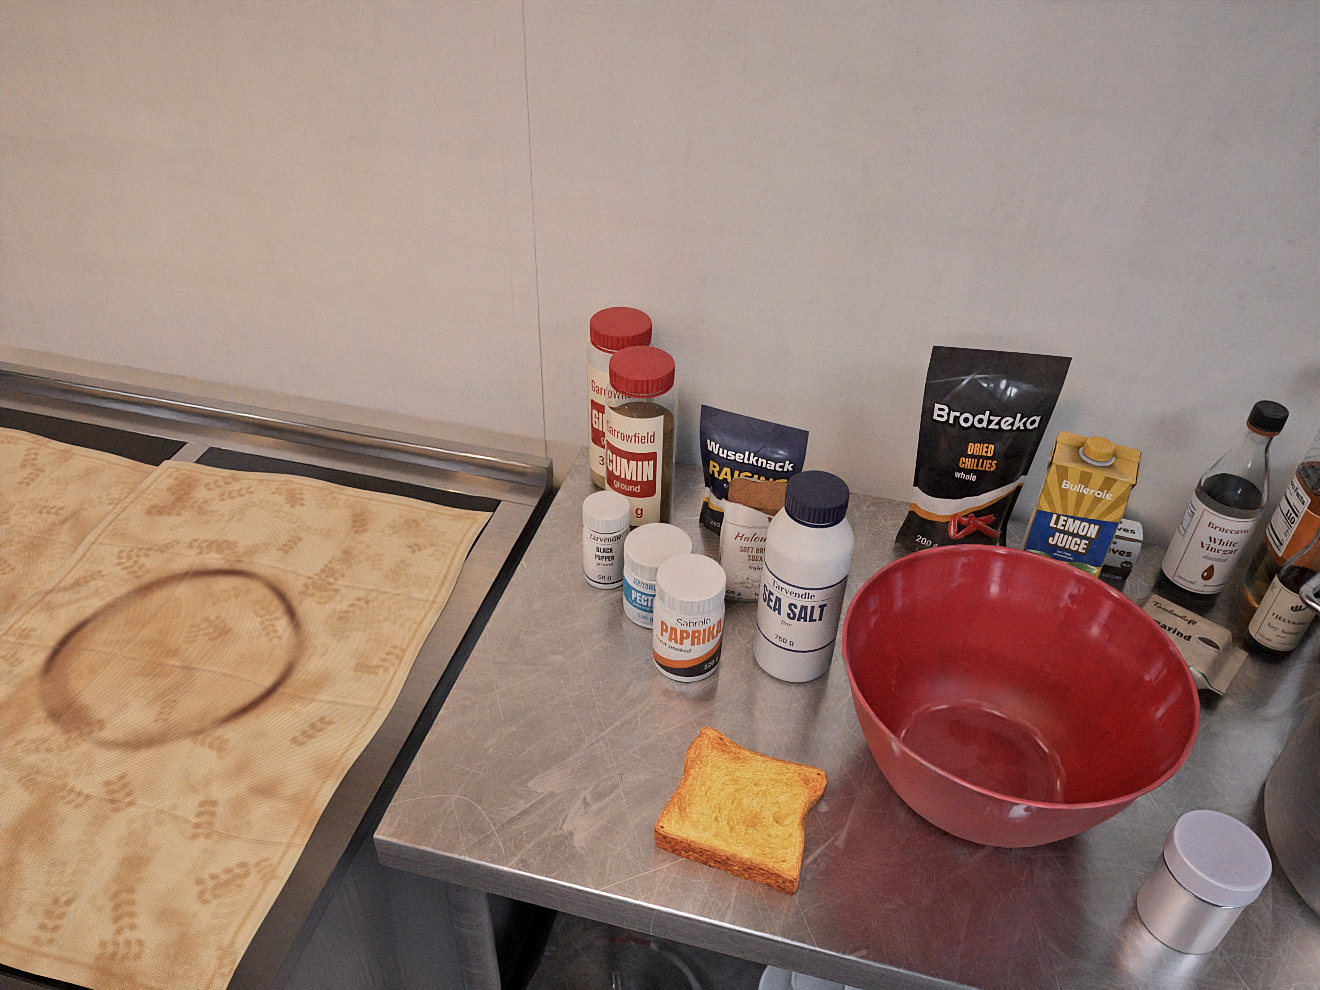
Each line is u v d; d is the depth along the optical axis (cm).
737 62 99.9
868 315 112.5
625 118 106.1
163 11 111.8
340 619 106.7
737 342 118.6
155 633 104.5
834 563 91.8
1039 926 82.2
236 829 87.1
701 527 119.9
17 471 124.7
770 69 99.6
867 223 106.3
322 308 130.7
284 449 129.7
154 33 113.6
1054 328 108.1
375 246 123.1
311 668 101.4
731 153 105.5
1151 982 78.9
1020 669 98.1
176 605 107.7
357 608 108.0
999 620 97.9
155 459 127.4
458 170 114.4
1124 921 82.7
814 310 113.7
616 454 110.8
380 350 132.5
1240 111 91.6
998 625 98.1
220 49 112.8
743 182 107.0
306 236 124.7
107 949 78.7
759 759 91.4
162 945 79.1
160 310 137.8
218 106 117.1
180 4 110.8
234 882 83.3
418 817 88.6
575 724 96.9
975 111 97.2
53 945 78.8
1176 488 115.7
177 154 122.3
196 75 115.4
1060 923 82.5
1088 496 96.6
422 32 106.0
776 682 101.6
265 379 140.5
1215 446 111.5
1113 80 92.7
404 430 139.8
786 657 99.2
